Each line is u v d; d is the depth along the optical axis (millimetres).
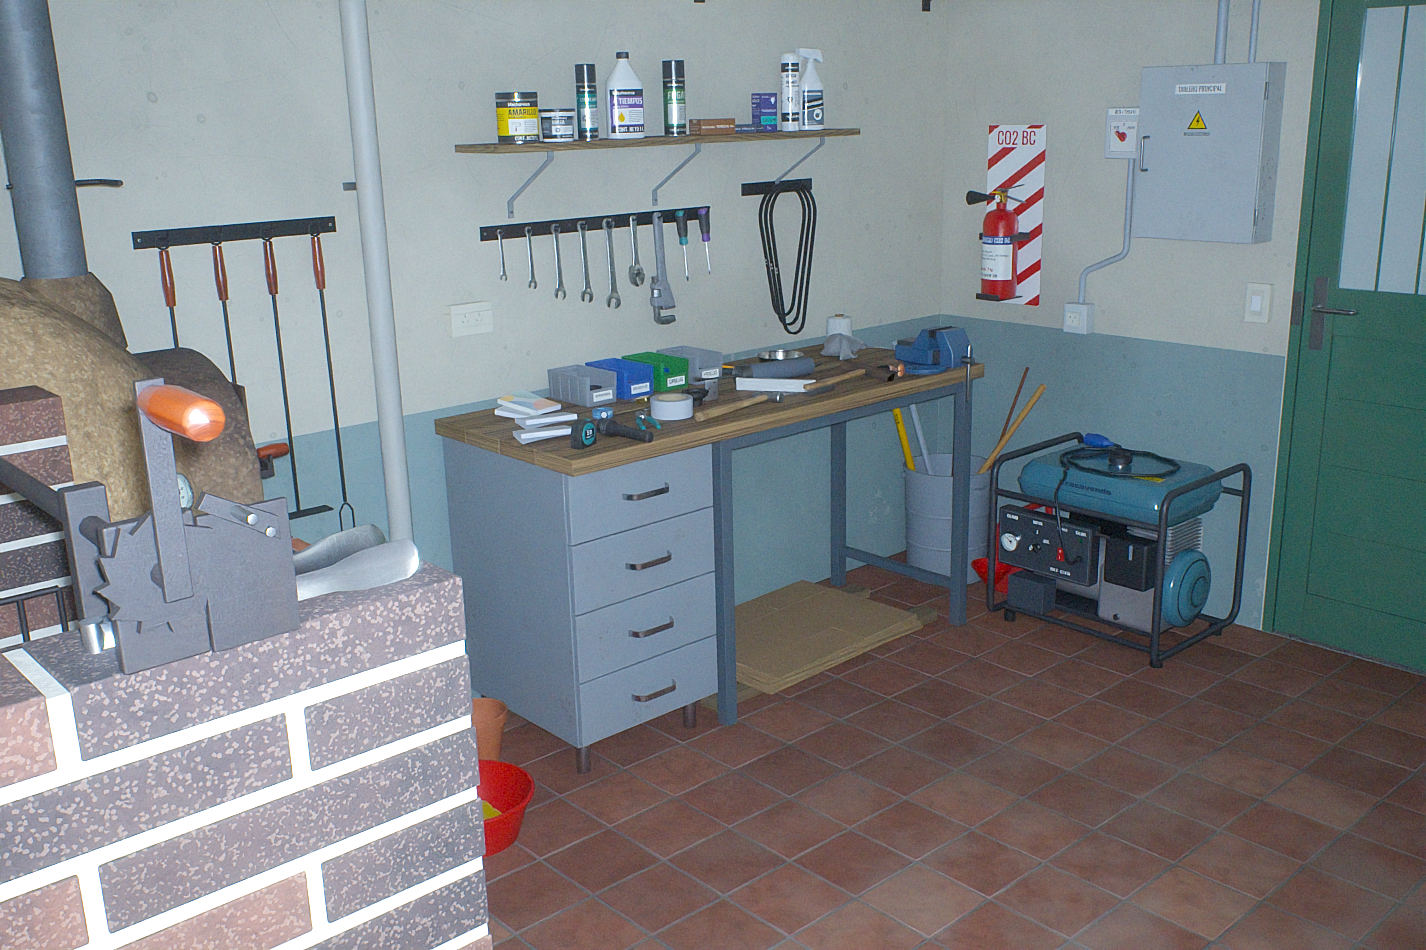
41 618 1849
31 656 945
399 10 3366
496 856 3129
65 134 2352
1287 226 4001
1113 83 4330
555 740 3694
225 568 927
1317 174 3909
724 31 4087
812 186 4465
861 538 4980
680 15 3963
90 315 2384
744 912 2890
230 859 983
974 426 5033
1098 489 4084
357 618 1018
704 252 4198
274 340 3307
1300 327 4033
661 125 3991
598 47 3789
